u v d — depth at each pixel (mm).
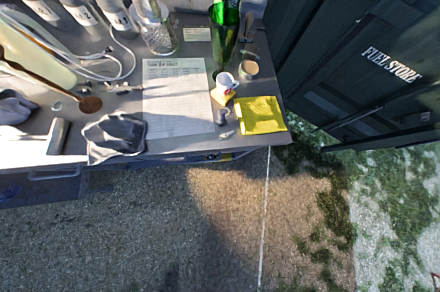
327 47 655
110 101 297
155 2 264
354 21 541
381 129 965
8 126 256
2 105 243
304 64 754
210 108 326
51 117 271
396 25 516
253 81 369
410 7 468
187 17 401
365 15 523
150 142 285
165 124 300
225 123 322
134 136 265
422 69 591
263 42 416
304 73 833
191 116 314
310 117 1207
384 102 746
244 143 314
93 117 283
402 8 478
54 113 274
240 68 351
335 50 692
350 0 465
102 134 262
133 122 260
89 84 295
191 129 305
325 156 1332
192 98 327
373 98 799
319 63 755
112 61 325
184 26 387
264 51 406
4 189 708
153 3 260
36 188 753
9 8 285
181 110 314
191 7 392
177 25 386
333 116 1069
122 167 866
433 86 585
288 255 1056
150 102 309
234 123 325
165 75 334
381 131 979
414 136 717
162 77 332
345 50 672
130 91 310
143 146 270
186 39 375
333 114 1054
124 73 321
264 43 416
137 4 254
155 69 335
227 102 328
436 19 479
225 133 311
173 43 365
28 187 749
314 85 923
